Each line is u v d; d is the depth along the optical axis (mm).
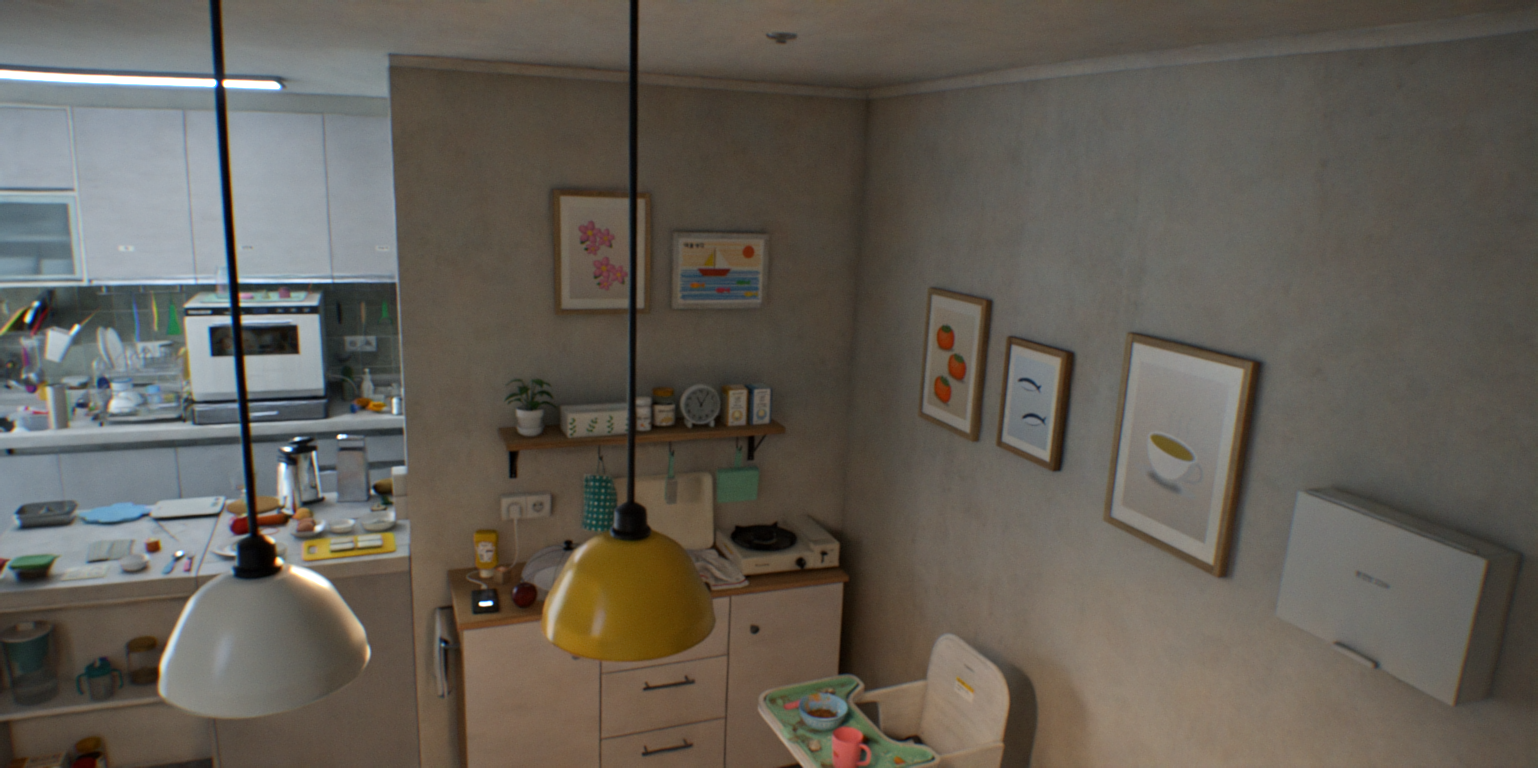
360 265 4820
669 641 1167
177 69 3333
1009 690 2680
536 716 2921
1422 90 1532
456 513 3089
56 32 2322
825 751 2310
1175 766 2115
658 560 1193
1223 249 1932
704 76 3009
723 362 3292
